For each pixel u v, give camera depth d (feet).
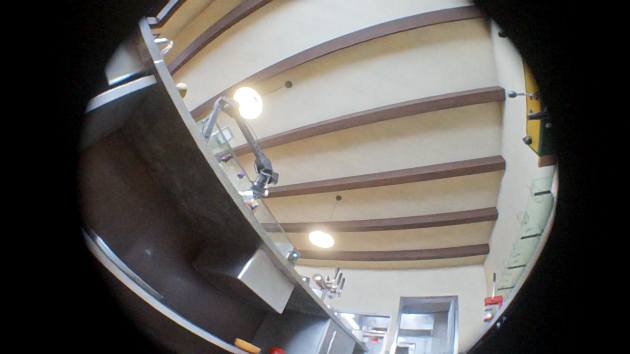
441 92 5.876
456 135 6.486
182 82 8.798
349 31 5.695
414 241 10.083
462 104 5.428
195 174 2.281
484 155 6.451
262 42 6.690
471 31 4.379
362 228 9.958
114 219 2.160
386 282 11.353
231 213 2.490
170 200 2.991
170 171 2.467
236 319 3.630
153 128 2.081
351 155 8.408
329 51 5.866
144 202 2.629
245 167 10.782
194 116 9.197
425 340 12.499
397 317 9.183
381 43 5.631
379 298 10.612
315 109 7.730
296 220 11.986
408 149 7.452
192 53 7.282
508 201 5.884
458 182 7.453
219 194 2.337
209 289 3.317
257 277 2.635
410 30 5.087
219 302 3.417
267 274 2.811
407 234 9.947
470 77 5.224
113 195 2.201
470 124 6.073
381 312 9.805
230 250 2.949
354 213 10.221
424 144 7.120
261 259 2.772
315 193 9.565
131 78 1.518
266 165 3.948
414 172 7.489
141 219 2.539
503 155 5.951
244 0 5.790
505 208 6.214
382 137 7.534
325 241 8.213
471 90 5.324
